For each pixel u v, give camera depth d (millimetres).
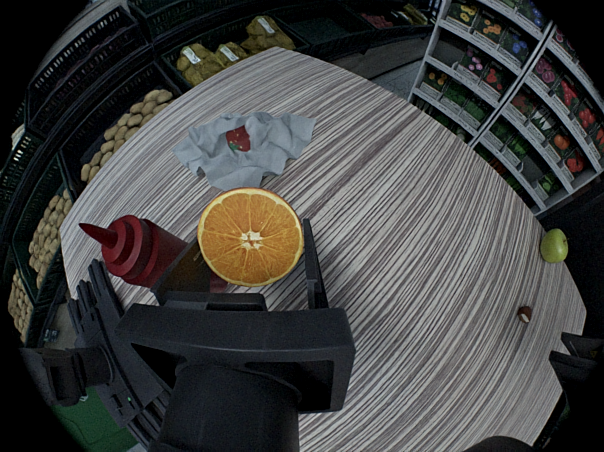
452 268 273
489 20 221
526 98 308
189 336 59
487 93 385
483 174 338
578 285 318
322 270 275
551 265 264
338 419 202
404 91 1618
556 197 372
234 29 709
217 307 82
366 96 405
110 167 351
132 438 487
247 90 415
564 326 207
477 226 297
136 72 518
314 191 315
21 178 239
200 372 57
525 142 408
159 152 355
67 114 341
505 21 185
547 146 311
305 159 337
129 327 57
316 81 424
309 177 324
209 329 63
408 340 240
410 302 258
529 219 303
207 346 56
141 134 383
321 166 332
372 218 300
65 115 336
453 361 223
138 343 57
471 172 337
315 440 189
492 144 519
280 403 58
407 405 204
